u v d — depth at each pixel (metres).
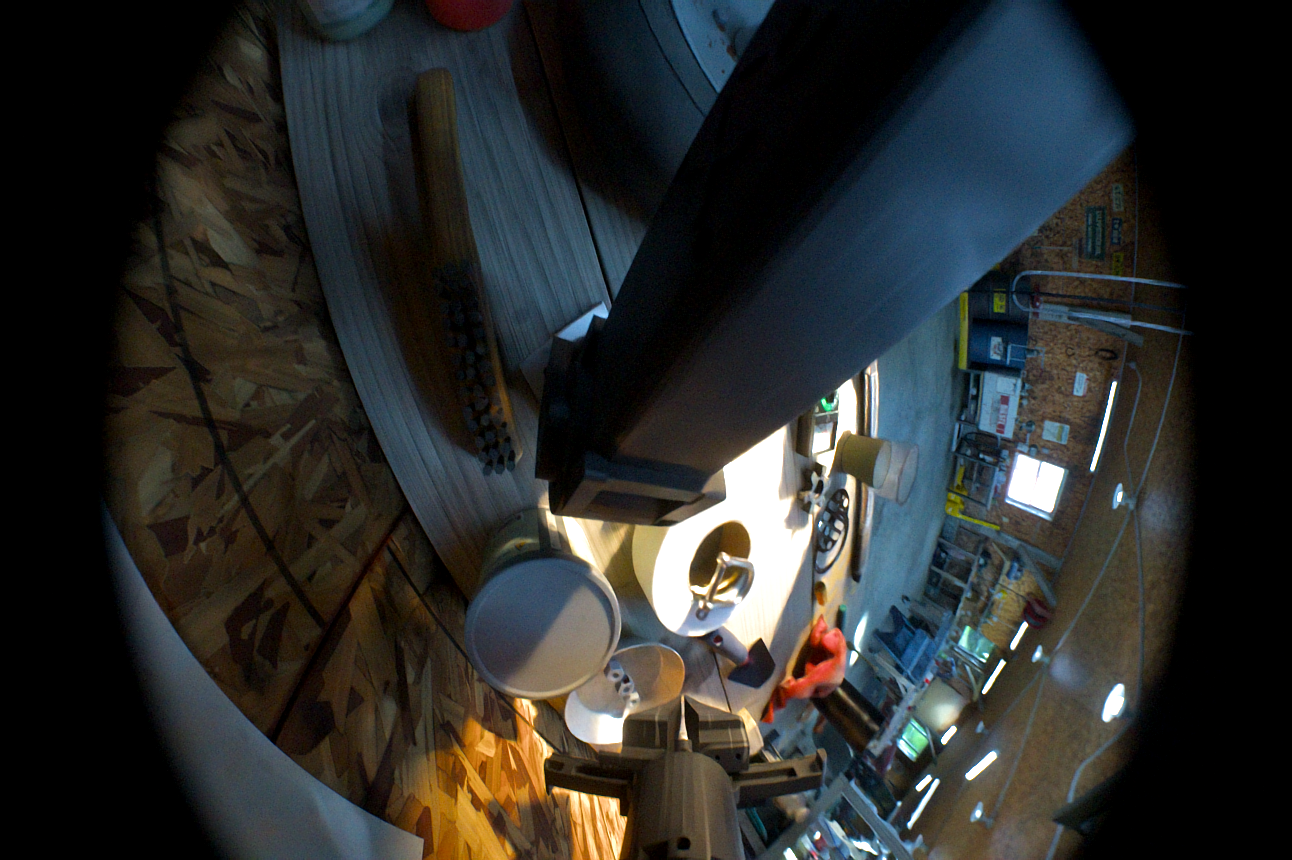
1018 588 2.894
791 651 0.506
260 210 0.087
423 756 0.117
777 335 0.052
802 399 0.069
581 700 0.297
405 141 0.140
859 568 0.518
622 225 0.225
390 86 0.121
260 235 0.089
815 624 0.525
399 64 0.118
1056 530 2.427
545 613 0.178
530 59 0.159
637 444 0.085
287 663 0.065
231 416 0.067
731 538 0.322
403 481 0.194
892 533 2.875
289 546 0.089
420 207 0.159
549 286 0.214
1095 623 0.924
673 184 0.063
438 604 0.215
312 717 0.065
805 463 0.385
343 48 0.091
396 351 0.175
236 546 0.058
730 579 0.302
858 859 1.582
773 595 0.423
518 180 0.185
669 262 0.058
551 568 0.174
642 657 0.318
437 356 0.190
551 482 0.138
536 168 0.187
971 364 3.222
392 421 0.183
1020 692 2.097
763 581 0.402
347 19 0.075
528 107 0.171
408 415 0.188
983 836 1.022
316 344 0.145
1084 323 1.501
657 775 0.110
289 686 0.061
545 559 0.170
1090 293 1.384
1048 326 2.092
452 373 0.197
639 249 0.079
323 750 0.062
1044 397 2.390
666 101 0.137
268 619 0.064
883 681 4.959
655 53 0.124
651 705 0.329
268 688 0.051
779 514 0.382
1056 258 1.703
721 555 0.265
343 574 0.122
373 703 0.104
